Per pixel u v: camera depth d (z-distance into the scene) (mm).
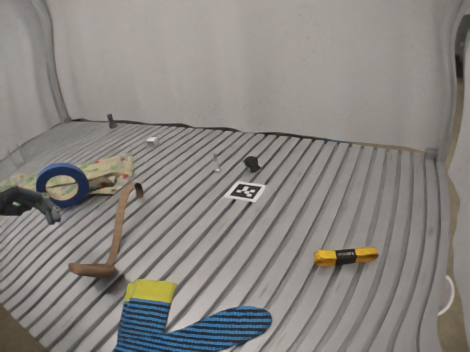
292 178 660
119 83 1011
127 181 709
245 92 813
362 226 501
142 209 606
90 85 1053
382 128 733
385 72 626
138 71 919
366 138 772
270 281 418
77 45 933
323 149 767
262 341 315
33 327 312
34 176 764
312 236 495
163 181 697
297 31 651
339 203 567
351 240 476
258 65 753
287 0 590
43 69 1046
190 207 606
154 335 317
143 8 734
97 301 395
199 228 541
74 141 1001
